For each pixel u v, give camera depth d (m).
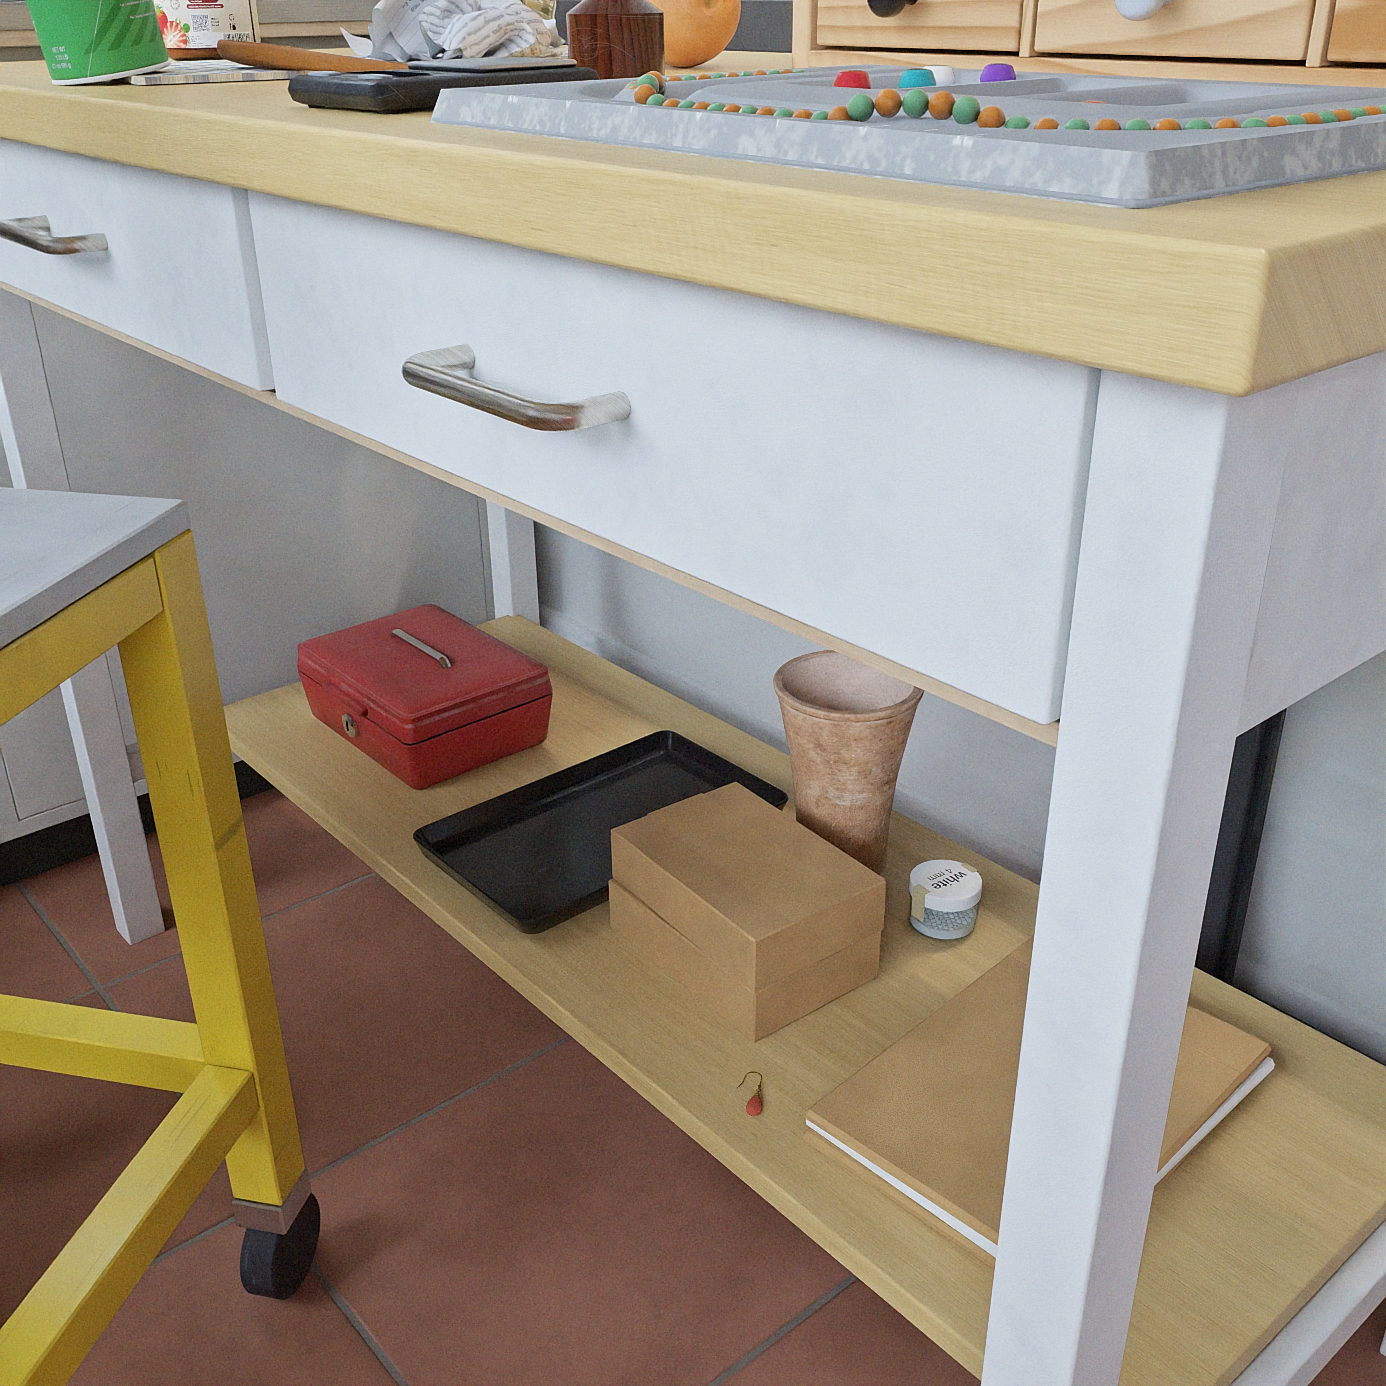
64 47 0.784
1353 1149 0.811
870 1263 0.744
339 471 1.478
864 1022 0.915
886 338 0.399
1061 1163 0.445
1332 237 0.295
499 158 0.463
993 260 0.327
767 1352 0.936
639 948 0.984
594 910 1.029
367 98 0.589
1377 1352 0.931
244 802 1.576
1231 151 0.348
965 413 0.385
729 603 0.505
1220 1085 0.823
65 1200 1.061
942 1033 0.867
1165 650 0.359
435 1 0.879
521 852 1.092
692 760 1.211
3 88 0.808
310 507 1.470
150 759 0.790
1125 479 0.353
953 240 0.334
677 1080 0.869
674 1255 1.008
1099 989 0.411
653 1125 1.123
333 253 0.630
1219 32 0.605
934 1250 0.751
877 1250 0.751
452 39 0.855
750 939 0.865
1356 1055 0.882
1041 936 0.422
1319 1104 0.844
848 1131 0.794
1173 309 0.296
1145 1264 0.741
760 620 1.471
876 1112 0.807
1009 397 0.372
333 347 0.657
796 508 0.448
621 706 1.319
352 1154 1.101
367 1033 1.226
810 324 0.420
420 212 0.509
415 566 1.579
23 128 0.801
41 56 1.173
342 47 1.332
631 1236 1.024
